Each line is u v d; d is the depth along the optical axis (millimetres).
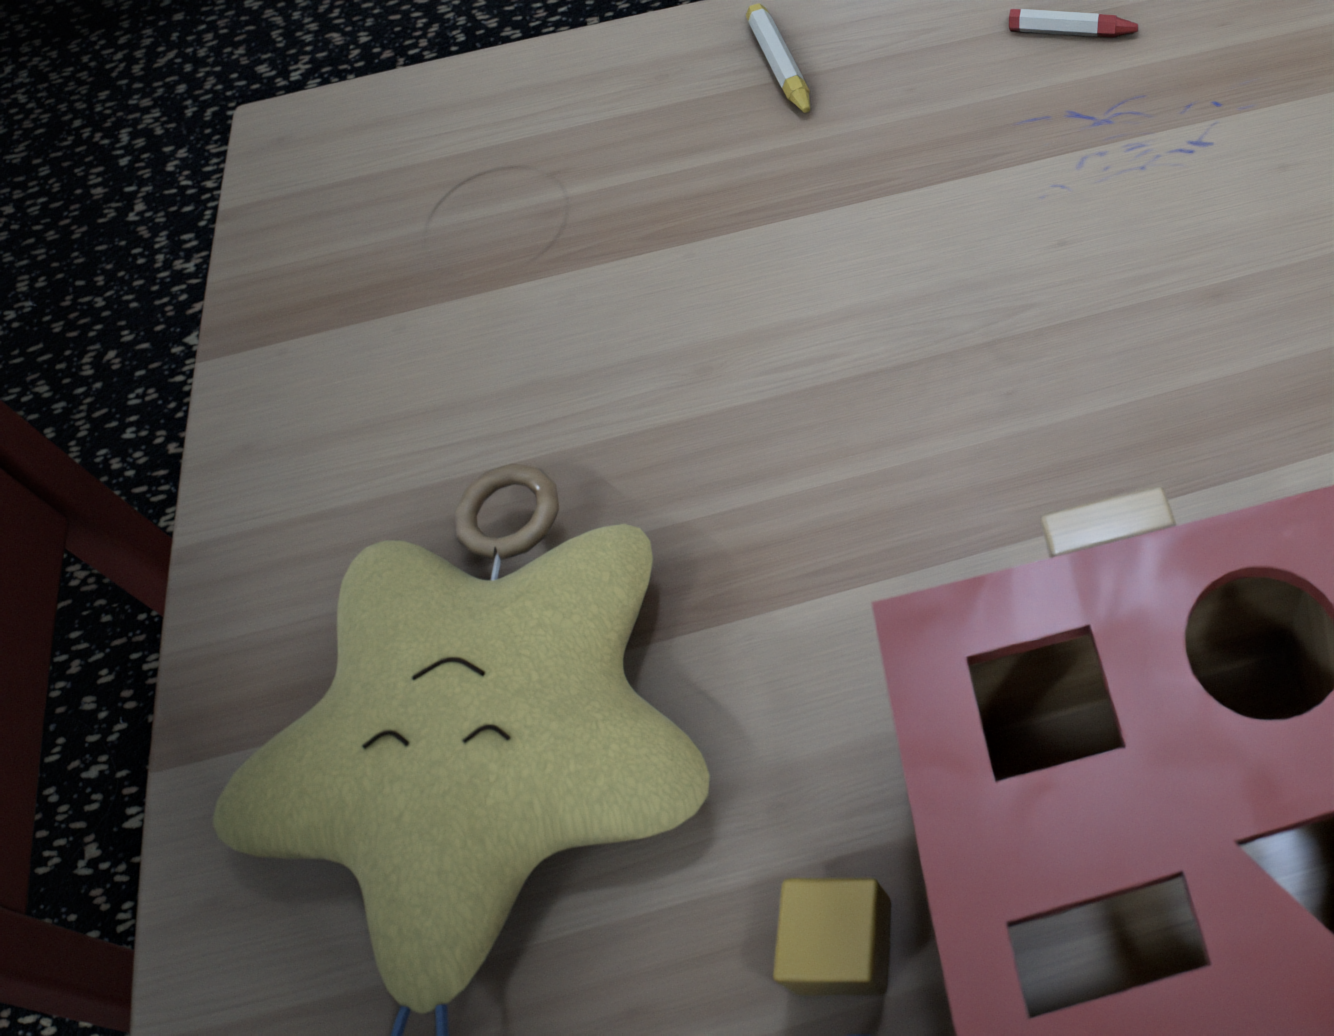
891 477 536
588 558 475
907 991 415
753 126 663
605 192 637
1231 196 629
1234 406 555
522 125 667
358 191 640
